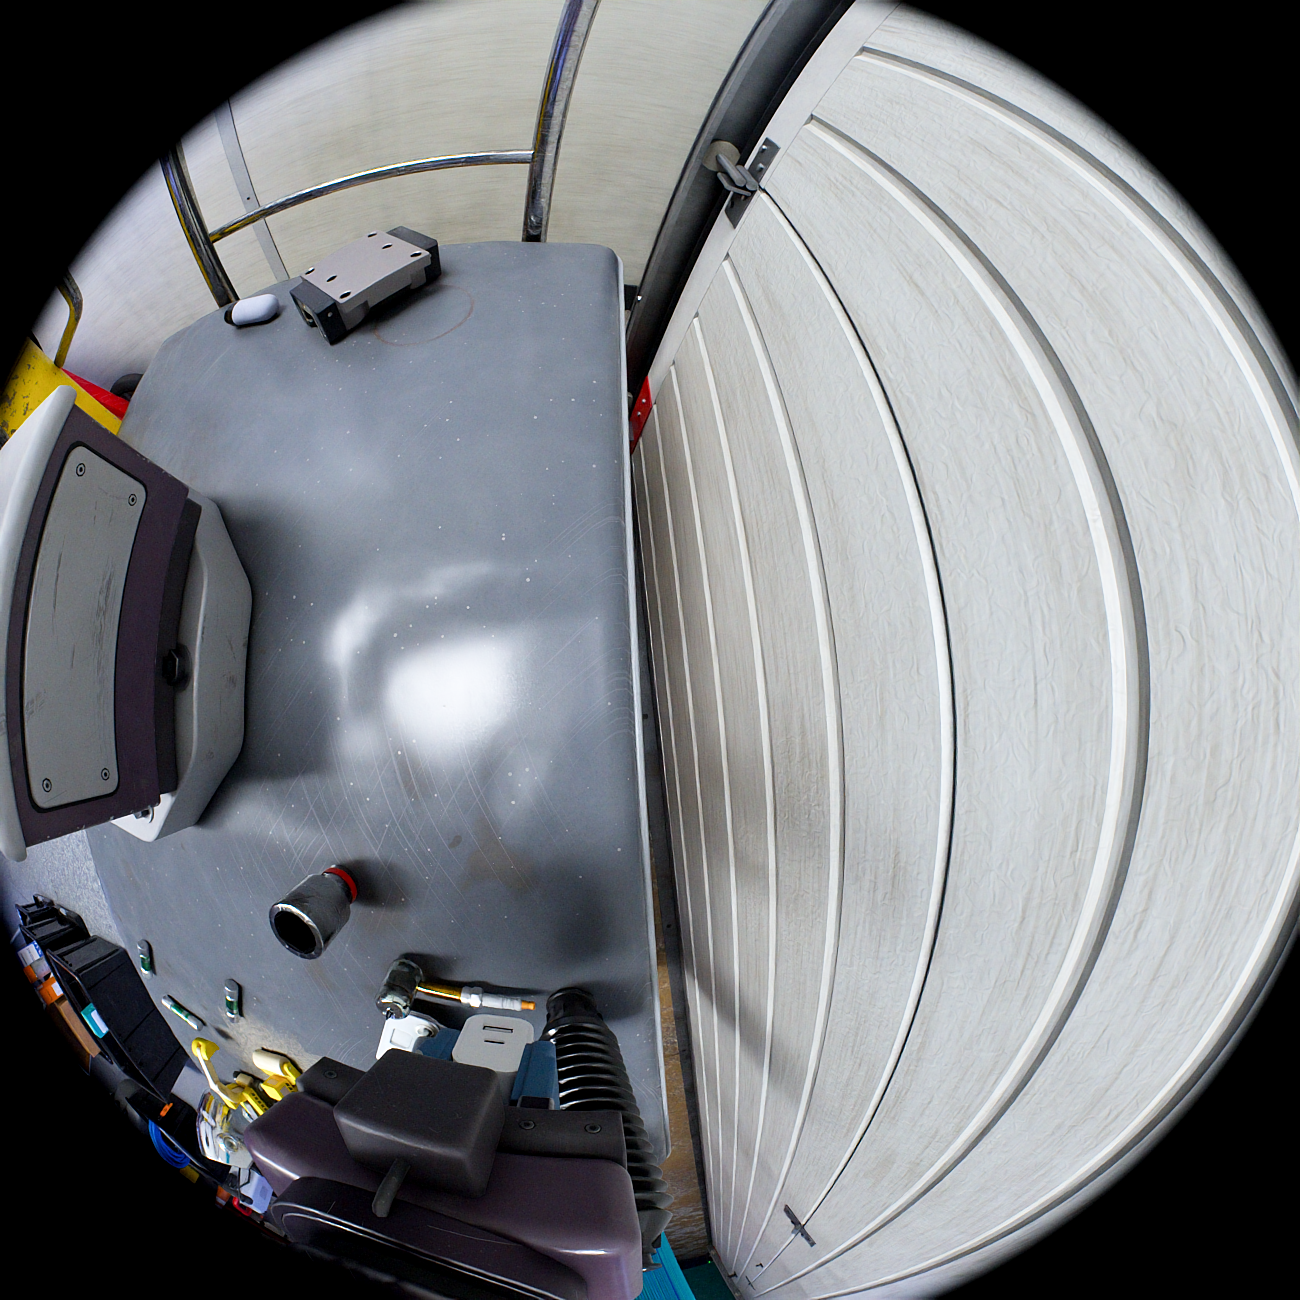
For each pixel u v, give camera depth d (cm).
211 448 14.8
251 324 14.8
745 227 24.0
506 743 20.3
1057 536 10.3
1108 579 8.4
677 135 29.6
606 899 21.0
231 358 14.5
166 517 8.5
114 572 5.6
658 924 73.1
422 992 16.2
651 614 71.2
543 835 20.3
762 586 34.9
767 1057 34.8
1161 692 6.2
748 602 37.7
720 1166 49.8
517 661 20.7
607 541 22.6
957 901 15.3
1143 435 5.1
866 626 23.0
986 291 9.0
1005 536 12.9
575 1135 5.1
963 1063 10.5
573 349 22.7
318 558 17.7
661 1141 19.9
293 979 14.1
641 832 23.5
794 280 21.3
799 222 17.8
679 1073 70.5
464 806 19.3
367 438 18.7
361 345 18.4
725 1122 47.6
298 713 16.9
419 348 19.7
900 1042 16.4
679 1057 71.0
